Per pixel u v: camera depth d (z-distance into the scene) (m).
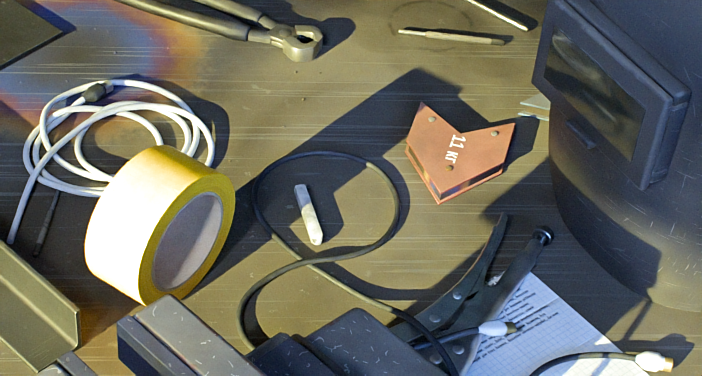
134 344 0.816
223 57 1.317
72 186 1.169
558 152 1.130
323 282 1.117
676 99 0.963
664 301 1.118
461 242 1.160
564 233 1.176
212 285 1.106
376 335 0.948
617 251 1.108
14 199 1.161
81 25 1.337
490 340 1.084
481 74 1.324
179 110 1.240
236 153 1.221
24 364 1.037
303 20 1.367
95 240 1.032
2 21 1.324
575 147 1.100
